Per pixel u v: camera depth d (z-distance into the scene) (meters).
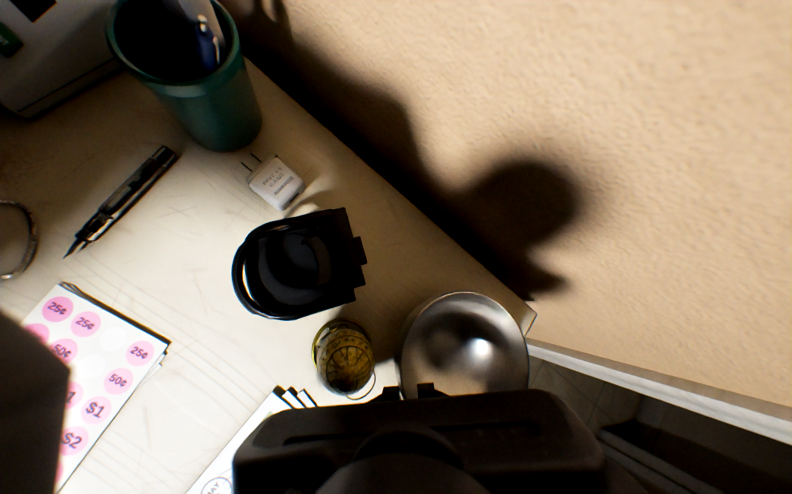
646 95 0.123
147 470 0.218
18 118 0.238
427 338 0.274
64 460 0.205
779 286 0.149
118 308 0.231
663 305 0.215
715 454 0.955
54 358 0.053
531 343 0.461
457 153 0.232
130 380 0.222
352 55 0.222
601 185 0.170
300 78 0.300
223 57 0.200
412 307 0.288
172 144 0.263
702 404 0.261
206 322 0.244
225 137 0.246
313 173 0.289
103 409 0.215
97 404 0.215
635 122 0.134
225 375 0.241
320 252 0.224
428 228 0.308
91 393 0.215
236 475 0.135
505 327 0.259
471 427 0.155
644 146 0.139
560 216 0.212
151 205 0.250
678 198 0.148
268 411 0.238
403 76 0.205
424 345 0.272
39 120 0.242
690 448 1.011
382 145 0.298
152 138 0.260
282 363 0.252
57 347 0.215
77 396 0.213
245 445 0.151
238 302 0.253
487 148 0.206
